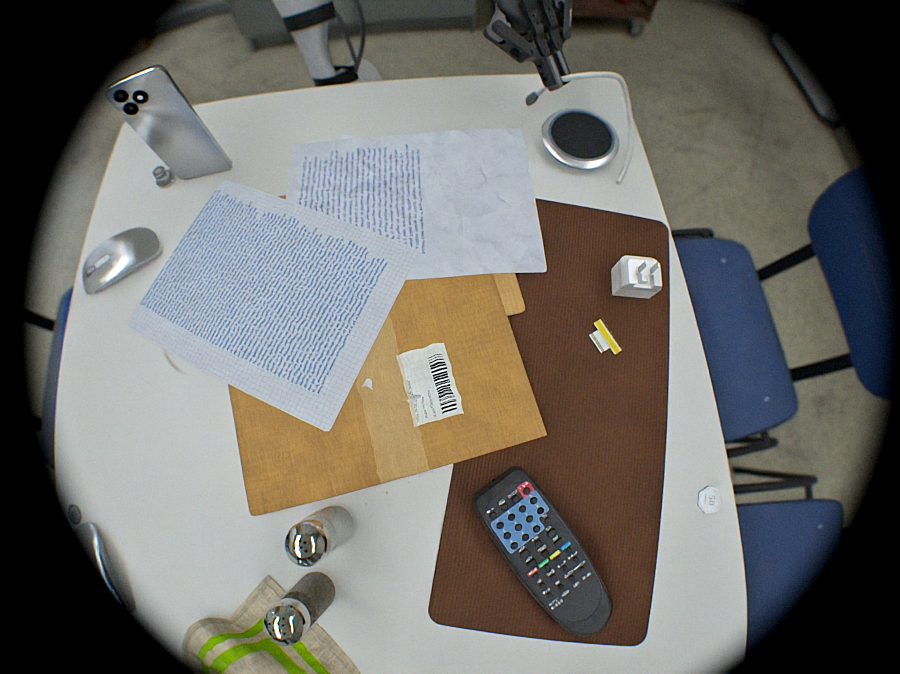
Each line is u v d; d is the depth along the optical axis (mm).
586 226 440
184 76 1483
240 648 280
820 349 1169
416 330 393
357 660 310
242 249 421
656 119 1435
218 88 1453
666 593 331
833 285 599
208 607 317
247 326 390
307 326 392
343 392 375
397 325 394
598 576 313
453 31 1561
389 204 438
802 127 1477
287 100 494
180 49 1546
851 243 558
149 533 335
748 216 1314
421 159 459
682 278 426
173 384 379
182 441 363
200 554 332
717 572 336
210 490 350
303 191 445
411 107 491
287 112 488
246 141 473
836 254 589
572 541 322
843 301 583
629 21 1627
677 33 1620
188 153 414
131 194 449
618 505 352
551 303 411
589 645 317
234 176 456
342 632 317
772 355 692
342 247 421
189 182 453
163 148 396
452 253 419
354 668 305
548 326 403
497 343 390
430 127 481
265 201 439
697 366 396
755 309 720
